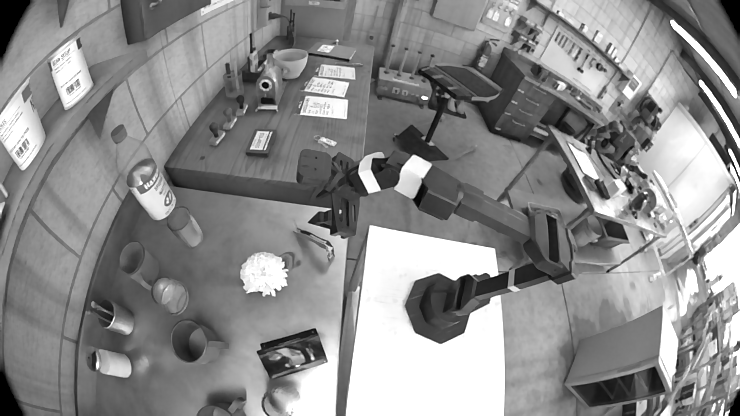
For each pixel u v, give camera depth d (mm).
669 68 1504
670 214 2061
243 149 725
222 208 599
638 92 2192
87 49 178
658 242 2325
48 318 141
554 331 1504
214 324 442
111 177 390
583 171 1174
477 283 555
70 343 193
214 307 463
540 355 1382
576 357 1354
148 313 399
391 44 2286
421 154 2060
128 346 334
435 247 820
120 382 274
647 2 929
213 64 770
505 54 2349
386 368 582
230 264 526
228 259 531
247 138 754
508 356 1357
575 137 2809
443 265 788
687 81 1398
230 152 708
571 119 3024
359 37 2445
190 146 689
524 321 1519
